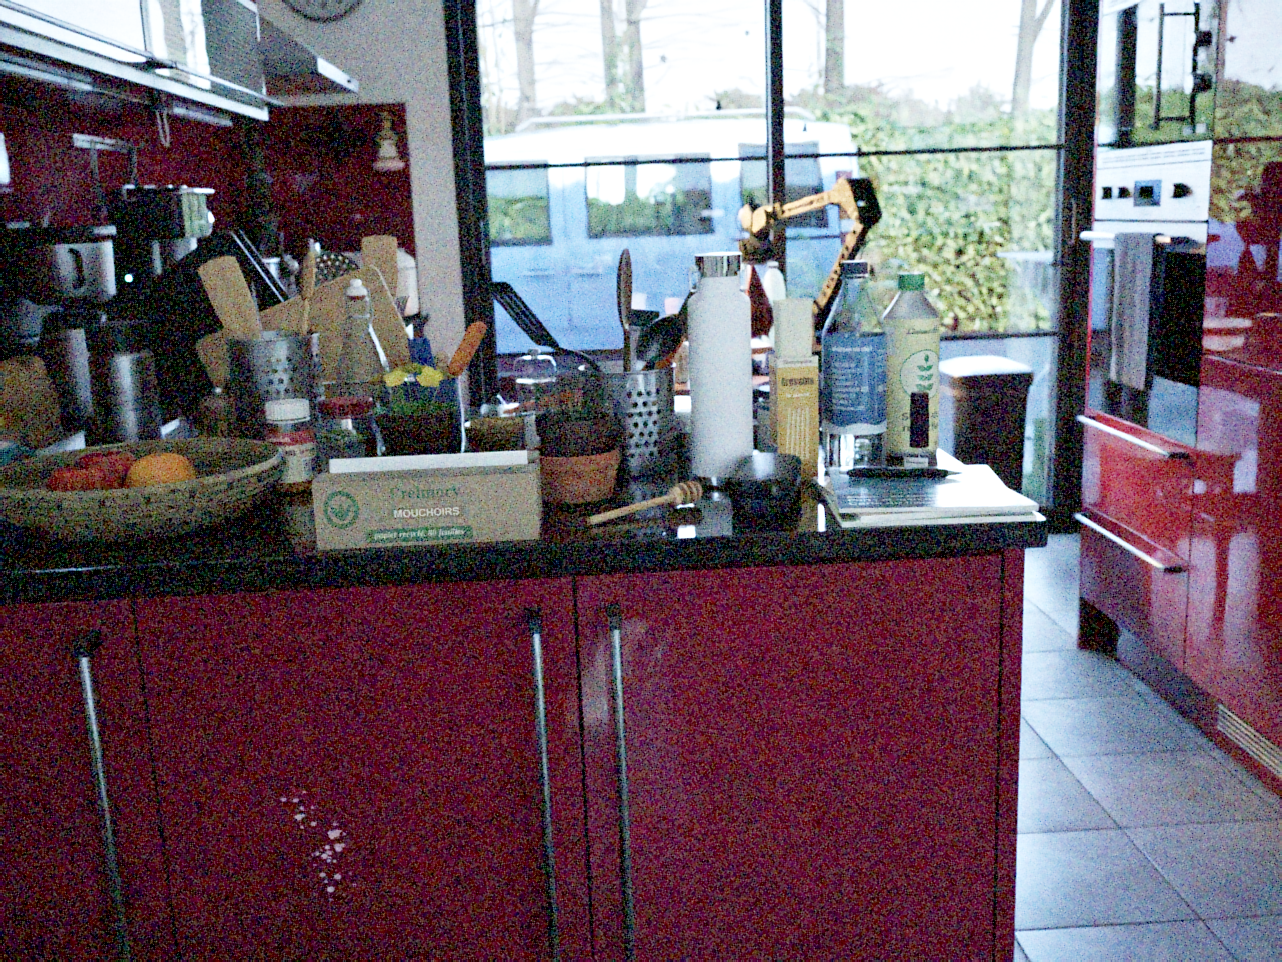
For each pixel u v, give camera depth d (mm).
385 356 1914
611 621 1282
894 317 1604
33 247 1965
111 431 1736
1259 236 2481
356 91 3756
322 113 4302
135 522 1311
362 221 4382
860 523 1300
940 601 1340
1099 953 2108
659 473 1603
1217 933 2152
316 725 1334
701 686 1347
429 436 1595
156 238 2789
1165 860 2392
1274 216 2424
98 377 1723
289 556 1272
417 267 4423
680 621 1330
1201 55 2674
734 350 1469
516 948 1400
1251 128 2491
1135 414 3078
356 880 1373
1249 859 2385
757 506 1355
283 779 1345
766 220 3726
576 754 1356
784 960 1419
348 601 1308
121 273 2809
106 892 1362
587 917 1396
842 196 3387
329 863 1368
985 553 1340
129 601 1297
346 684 1326
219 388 1618
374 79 4293
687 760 1363
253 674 1319
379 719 1336
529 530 1301
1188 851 2422
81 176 2906
